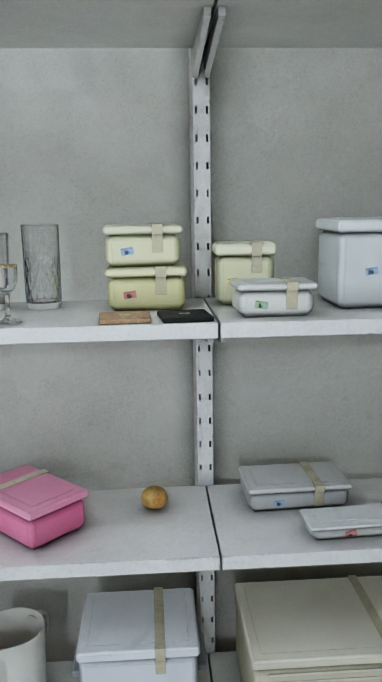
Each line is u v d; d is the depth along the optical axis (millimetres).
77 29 1037
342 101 1303
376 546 1086
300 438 1437
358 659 1147
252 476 1253
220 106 1290
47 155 1286
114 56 1259
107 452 1415
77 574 1051
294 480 1230
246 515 1202
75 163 1293
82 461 1415
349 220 1058
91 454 1413
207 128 1201
